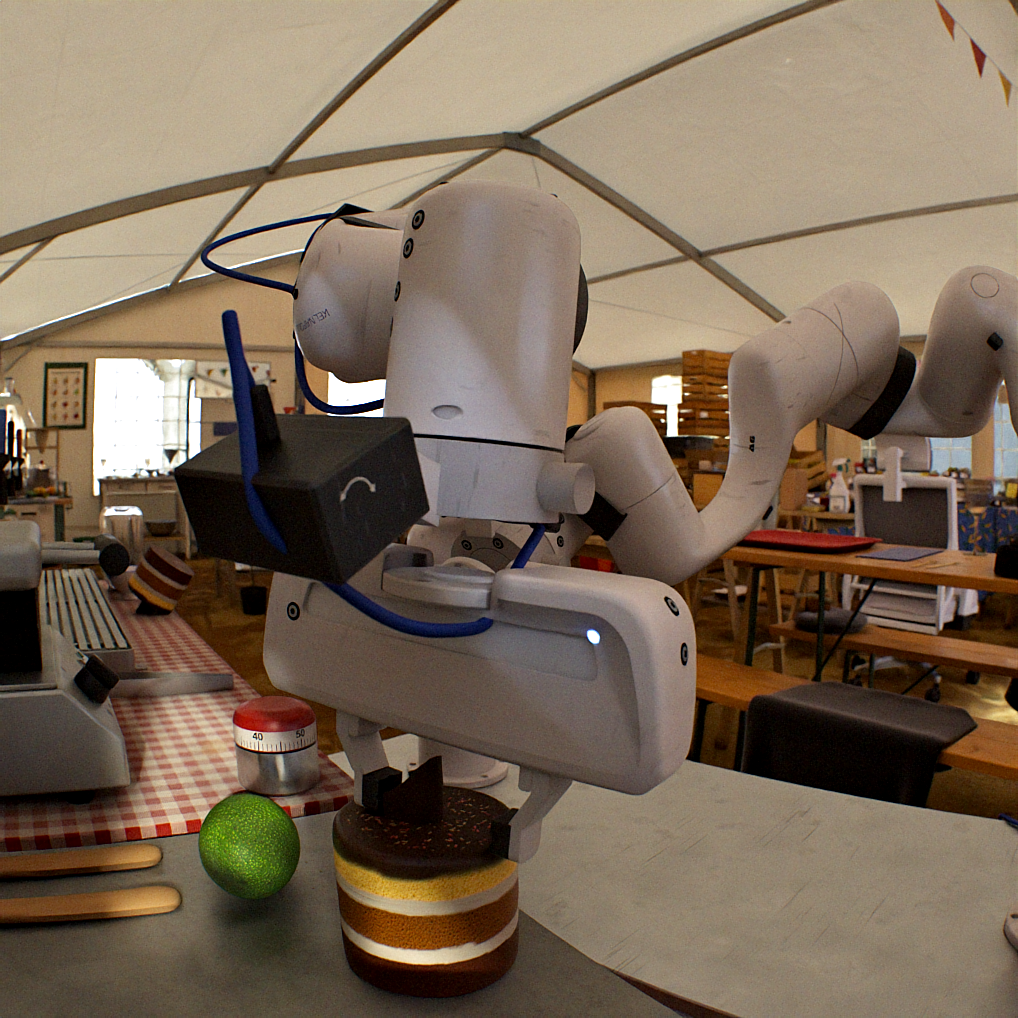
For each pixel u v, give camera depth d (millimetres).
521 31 3457
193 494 234
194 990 286
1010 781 2104
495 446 290
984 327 571
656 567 592
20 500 4213
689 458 7147
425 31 3205
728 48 4197
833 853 691
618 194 6396
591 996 306
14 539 442
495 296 287
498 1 3012
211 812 372
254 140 4096
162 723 653
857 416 688
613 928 589
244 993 291
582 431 590
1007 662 1870
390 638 323
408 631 256
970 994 422
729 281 7231
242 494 220
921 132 4257
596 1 3209
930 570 1596
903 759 1348
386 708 323
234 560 239
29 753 431
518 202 288
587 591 271
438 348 290
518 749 291
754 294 7453
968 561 1732
